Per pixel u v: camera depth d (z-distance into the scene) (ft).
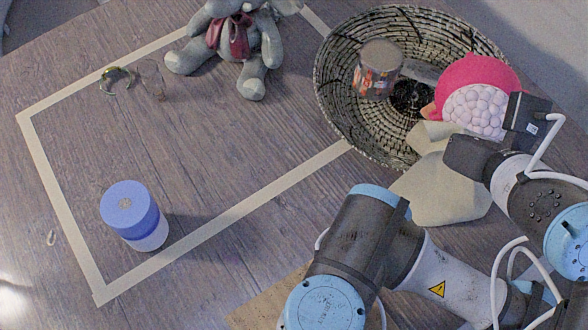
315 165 2.675
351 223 1.802
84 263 2.405
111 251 2.439
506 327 1.764
